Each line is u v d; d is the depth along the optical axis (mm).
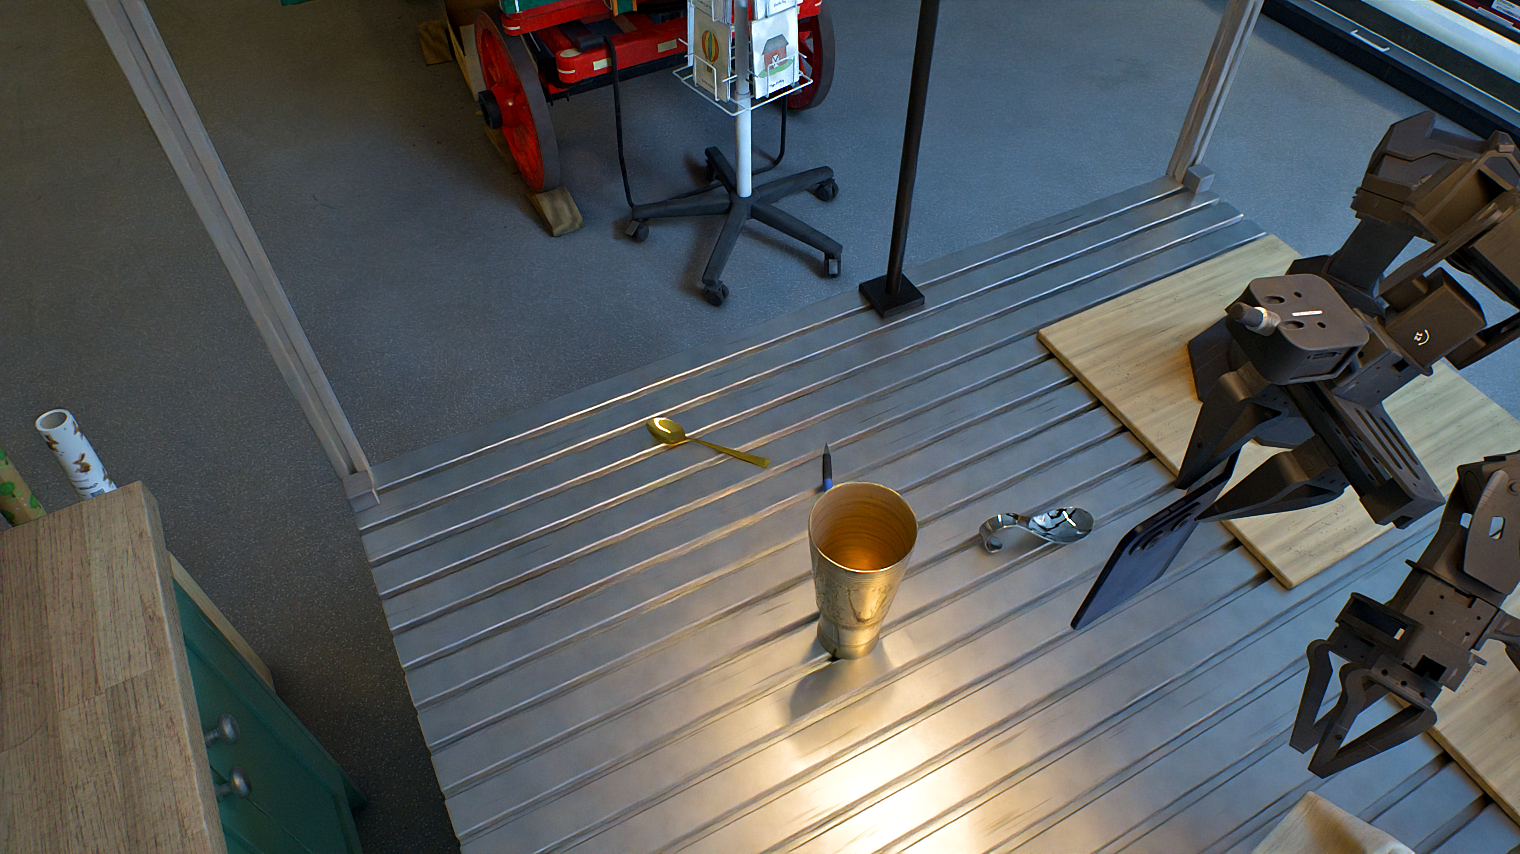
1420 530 986
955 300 1204
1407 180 707
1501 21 2982
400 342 2423
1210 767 823
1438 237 500
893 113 3103
